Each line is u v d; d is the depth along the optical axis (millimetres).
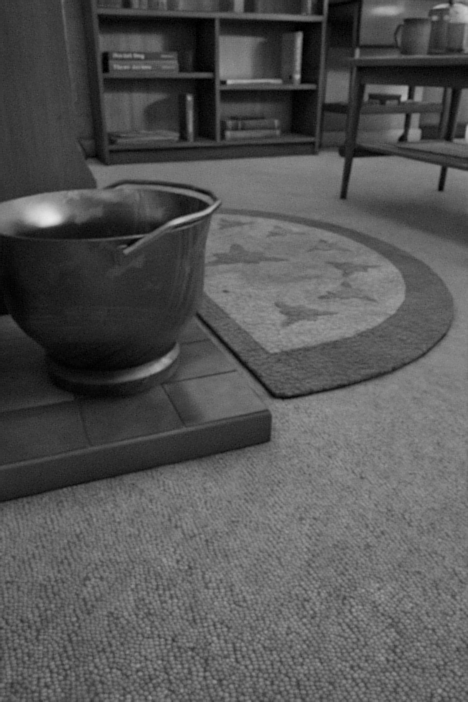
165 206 791
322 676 426
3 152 828
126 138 2624
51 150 849
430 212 1803
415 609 479
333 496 605
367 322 994
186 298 667
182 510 585
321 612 476
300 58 2793
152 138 2656
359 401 778
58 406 677
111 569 516
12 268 611
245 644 449
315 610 477
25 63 793
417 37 1608
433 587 499
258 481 626
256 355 881
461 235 1556
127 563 522
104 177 2353
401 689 417
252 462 656
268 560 526
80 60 2678
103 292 601
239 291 1129
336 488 616
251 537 551
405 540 549
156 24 2711
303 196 2021
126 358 675
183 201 770
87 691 415
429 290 1142
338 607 480
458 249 1435
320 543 545
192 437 646
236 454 670
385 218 1729
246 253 1354
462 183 2263
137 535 553
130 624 465
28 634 456
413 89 3197
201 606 481
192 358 791
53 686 418
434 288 1153
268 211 1807
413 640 453
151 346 675
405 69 1599
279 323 988
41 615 472
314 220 1664
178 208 778
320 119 3074
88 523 567
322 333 952
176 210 781
